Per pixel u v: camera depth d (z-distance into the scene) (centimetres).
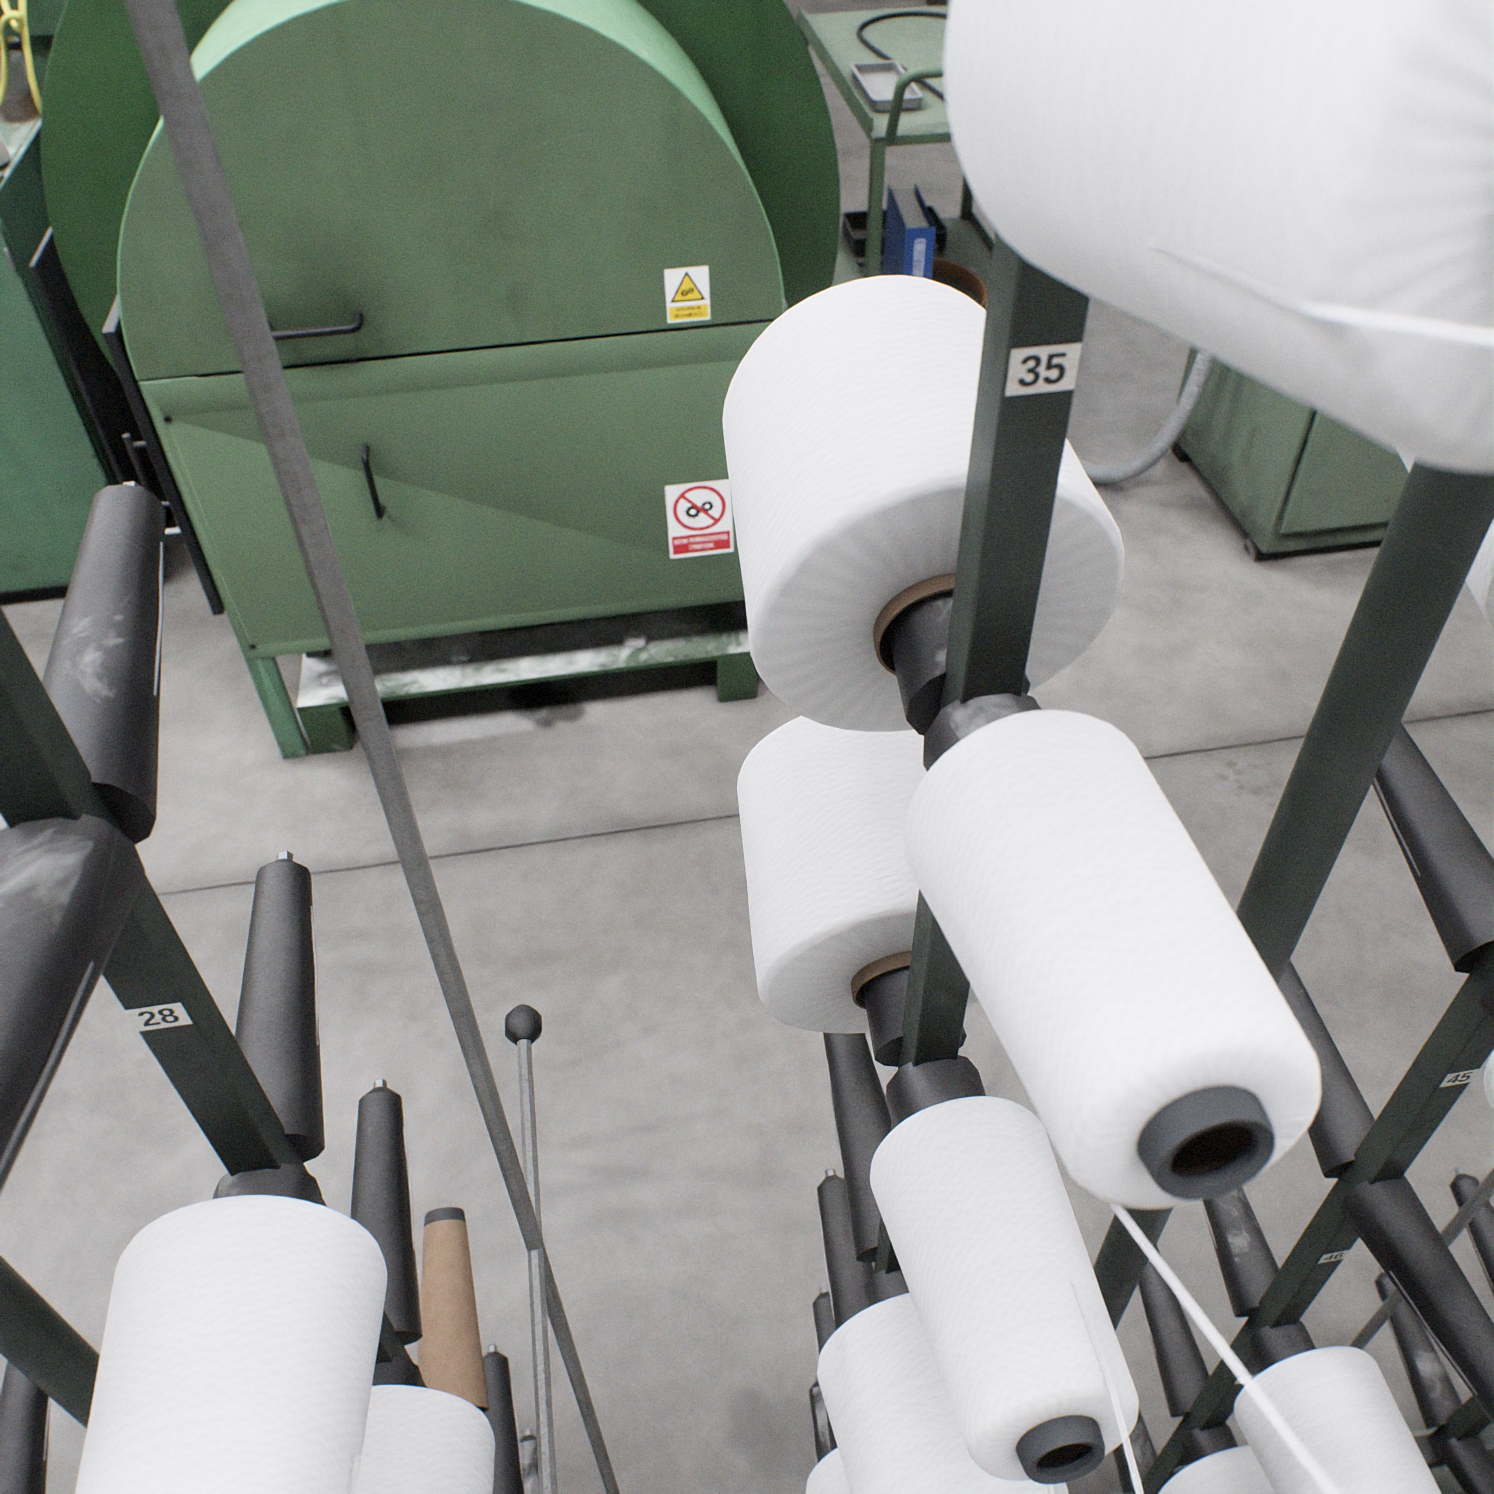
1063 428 42.3
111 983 53.3
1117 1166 36.6
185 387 203.9
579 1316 181.5
